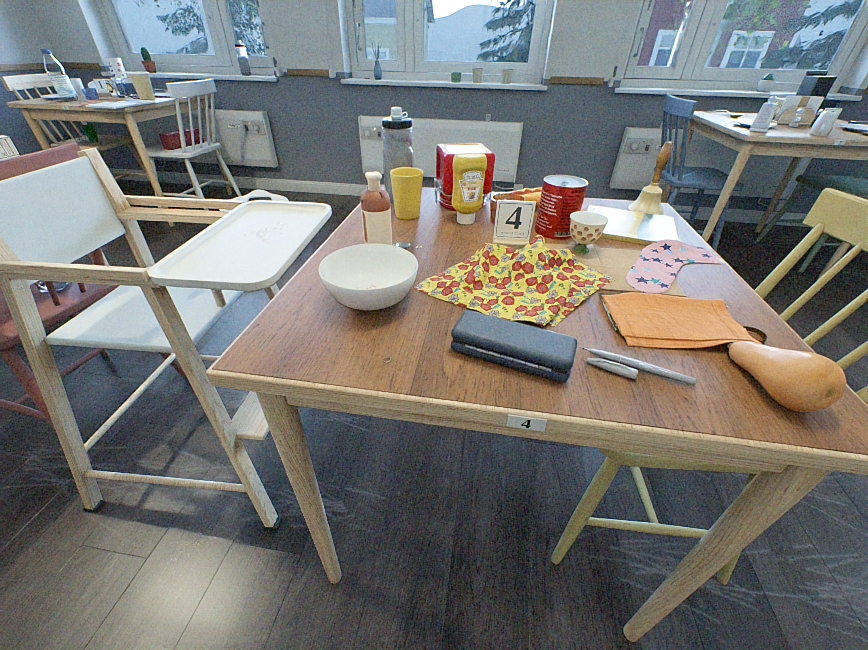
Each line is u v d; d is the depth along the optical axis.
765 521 0.521
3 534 1.023
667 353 0.521
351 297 0.535
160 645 0.842
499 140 2.768
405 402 0.454
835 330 1.818
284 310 0.589
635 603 0.919
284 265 0.710
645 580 0.958
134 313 0.902
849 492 1.157
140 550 0.996
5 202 0.732
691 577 0.652
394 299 0.558
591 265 0.716
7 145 1.134
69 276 0.692
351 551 1.002
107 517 1.063
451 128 2.773
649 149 2.647
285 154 3.171
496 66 2.721
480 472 1.191
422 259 0.733
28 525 1.043
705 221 2.918
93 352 1.347
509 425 0.447
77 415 1.345
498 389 0.462
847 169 2.620
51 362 0.853
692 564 0.643
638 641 0.860
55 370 0.867
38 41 2.880
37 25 2.863
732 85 2.573
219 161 2.841
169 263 0.717
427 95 2.758
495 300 0.612
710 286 0.668
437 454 1.241
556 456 1.242
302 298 0.617
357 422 1.339
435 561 0.986
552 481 1.171
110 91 2.680
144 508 1.085
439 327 0.560
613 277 0.681
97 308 0.916
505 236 0.749
